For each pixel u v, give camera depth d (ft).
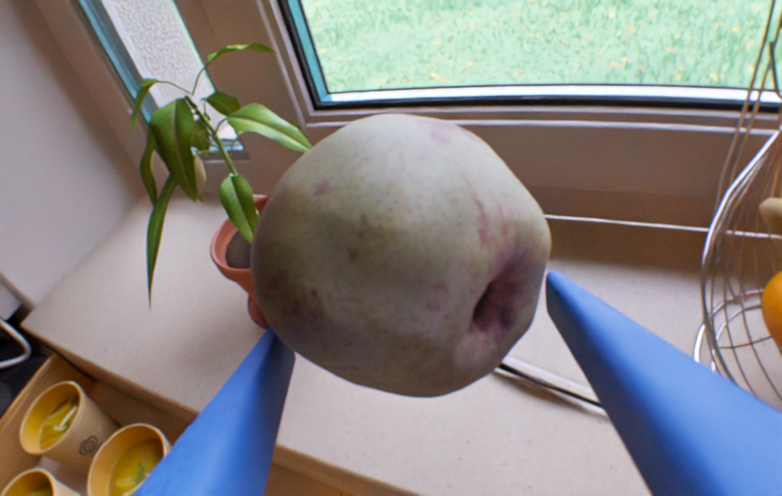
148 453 1.372
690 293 1.155
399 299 0.238
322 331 0.253
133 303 1.702
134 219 2.218
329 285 0.247
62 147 1.911
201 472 0.220
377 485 1.006
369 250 0.238
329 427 1.130
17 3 1.583
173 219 2.113
